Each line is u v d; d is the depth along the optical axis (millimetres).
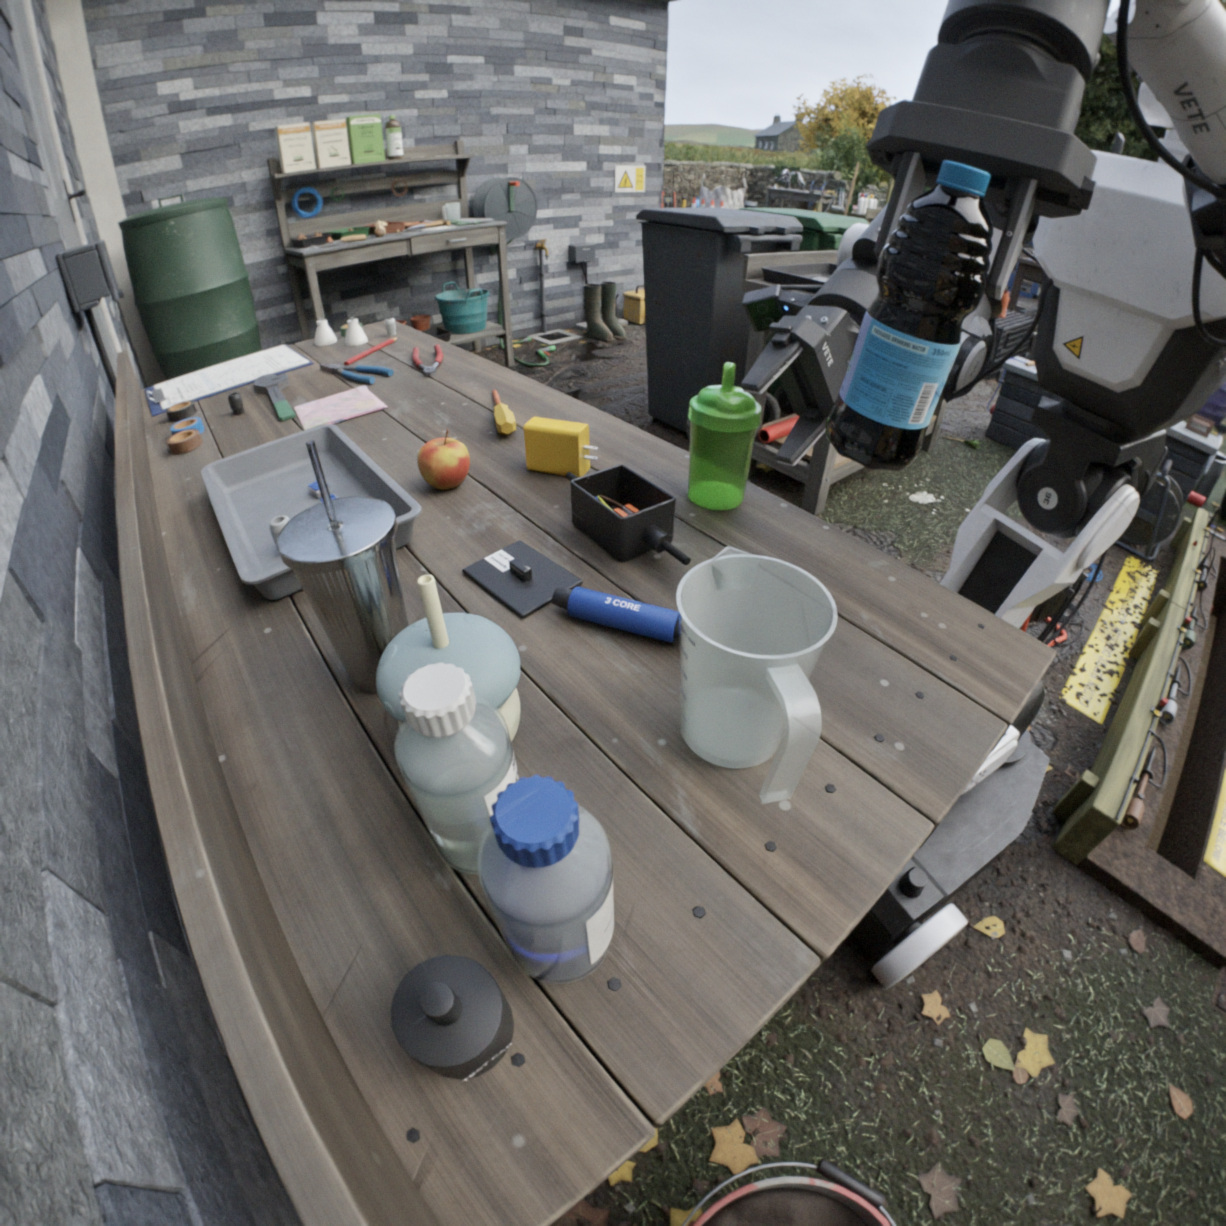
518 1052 254
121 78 1858
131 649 332
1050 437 690
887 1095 858
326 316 3234
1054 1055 874
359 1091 229
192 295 2207
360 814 353
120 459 557
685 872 334
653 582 544
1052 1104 806
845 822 359
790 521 631
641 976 287
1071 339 598
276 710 414
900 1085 866
